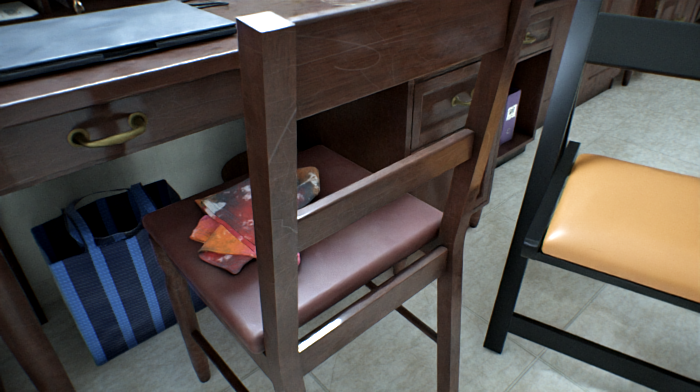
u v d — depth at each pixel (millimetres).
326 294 684
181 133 707
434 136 1151
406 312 1023
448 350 933
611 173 966
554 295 1304
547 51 1744
